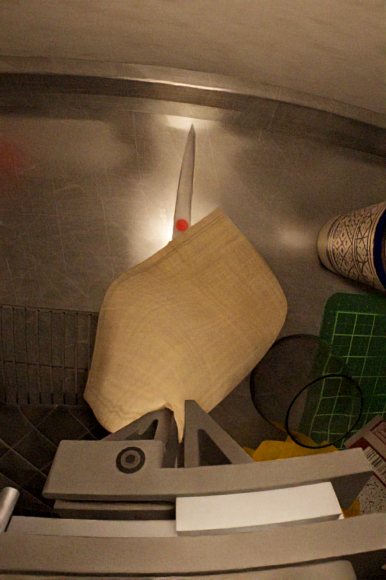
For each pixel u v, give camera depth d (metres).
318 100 0.218
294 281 0.286
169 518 0.072
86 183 0.251
